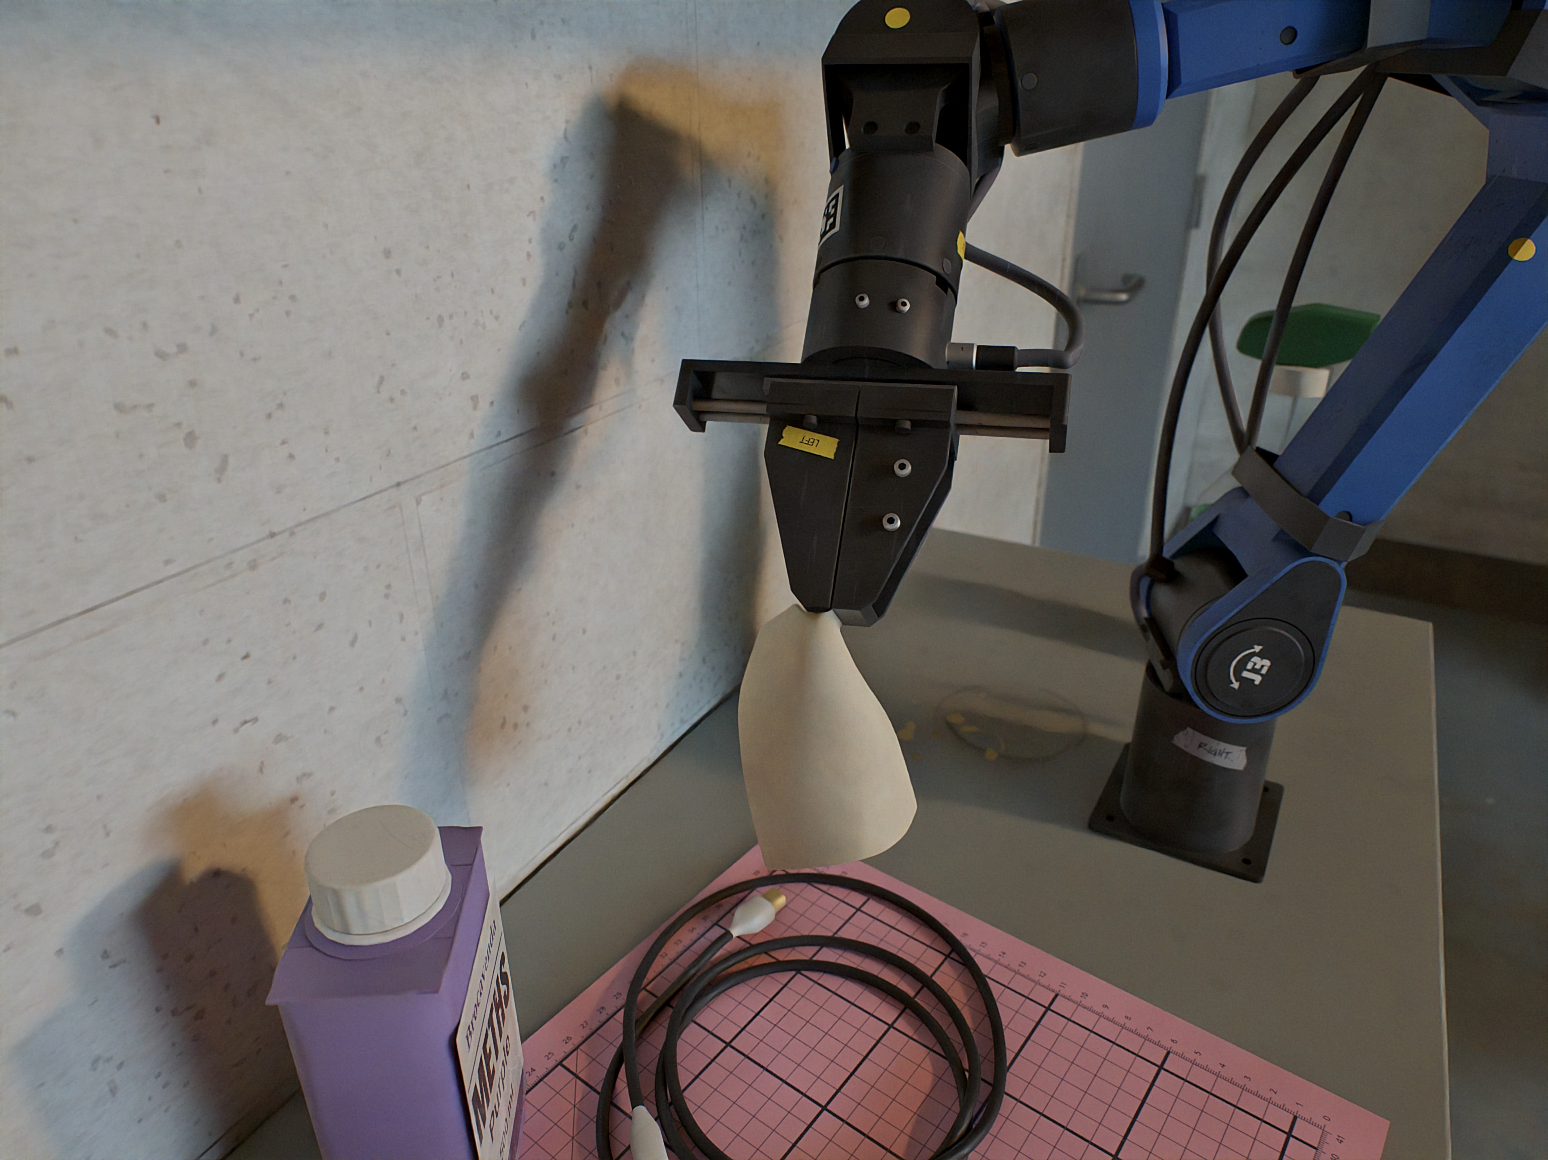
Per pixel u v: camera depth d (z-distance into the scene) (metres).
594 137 0.478
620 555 0.564
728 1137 0.405
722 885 0.531
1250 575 0.483
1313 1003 0.465
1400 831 0.571
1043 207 1.137
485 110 0.418
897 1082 0.426
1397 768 0.622
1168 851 0.553
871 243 0.390
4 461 0.291
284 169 0.347
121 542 0.324
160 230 0.316
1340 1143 0.401
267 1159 0.402
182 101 0.314
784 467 0.390
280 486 0.370
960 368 0.397
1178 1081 0.426
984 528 1.189
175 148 0.315
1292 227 2.597
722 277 0.597
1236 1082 0.425
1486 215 0.442
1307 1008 0.463
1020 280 0.444
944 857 0.554
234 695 0.371
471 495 0.455
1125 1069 0.431
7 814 0.311
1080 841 0.565
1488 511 2.625
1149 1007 0.460
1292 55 0.401
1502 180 0.443
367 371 0.393
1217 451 2.888
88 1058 0.350
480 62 0.411
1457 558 2.700
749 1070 0.432
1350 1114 0.412
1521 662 2.491
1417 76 0.464
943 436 0.379
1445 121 2.372
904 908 0.512
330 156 0.361
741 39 0.566
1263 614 0.477
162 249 0.317
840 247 0.397
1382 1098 0.422
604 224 0.497
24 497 0.297
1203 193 2.023
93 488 0.314
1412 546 2.740
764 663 0.394
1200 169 2.007
